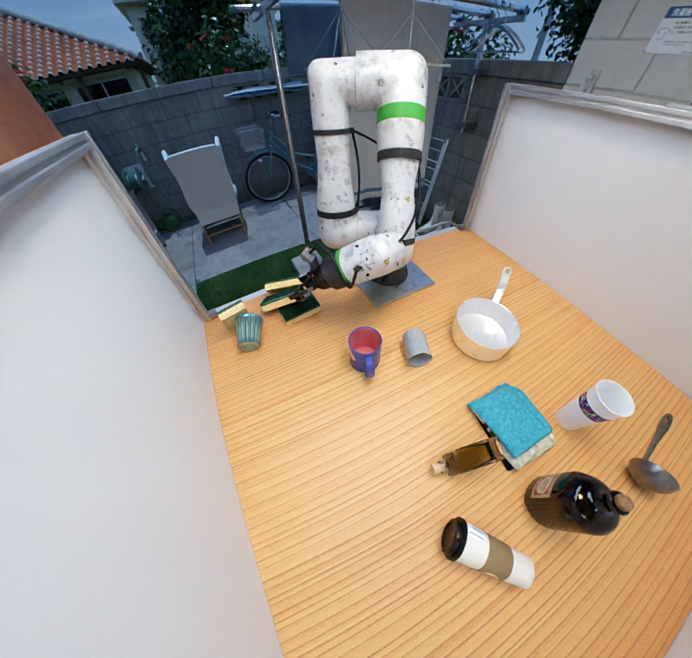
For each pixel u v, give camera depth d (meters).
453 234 1.122
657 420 0.545
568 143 0.628
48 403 0.193
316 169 3.200
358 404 0.640
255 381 0.690
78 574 0.154
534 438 0.513
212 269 2.324
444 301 0.851
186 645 0.205
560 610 0.351
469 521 0.458
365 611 0.376
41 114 0.551
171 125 2.259
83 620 0.141
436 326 0.785
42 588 0.130
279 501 0.500
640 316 0.633
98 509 0.197
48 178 0.250
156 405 0.371
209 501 0.389
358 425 0.605
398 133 0.498
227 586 0.314
